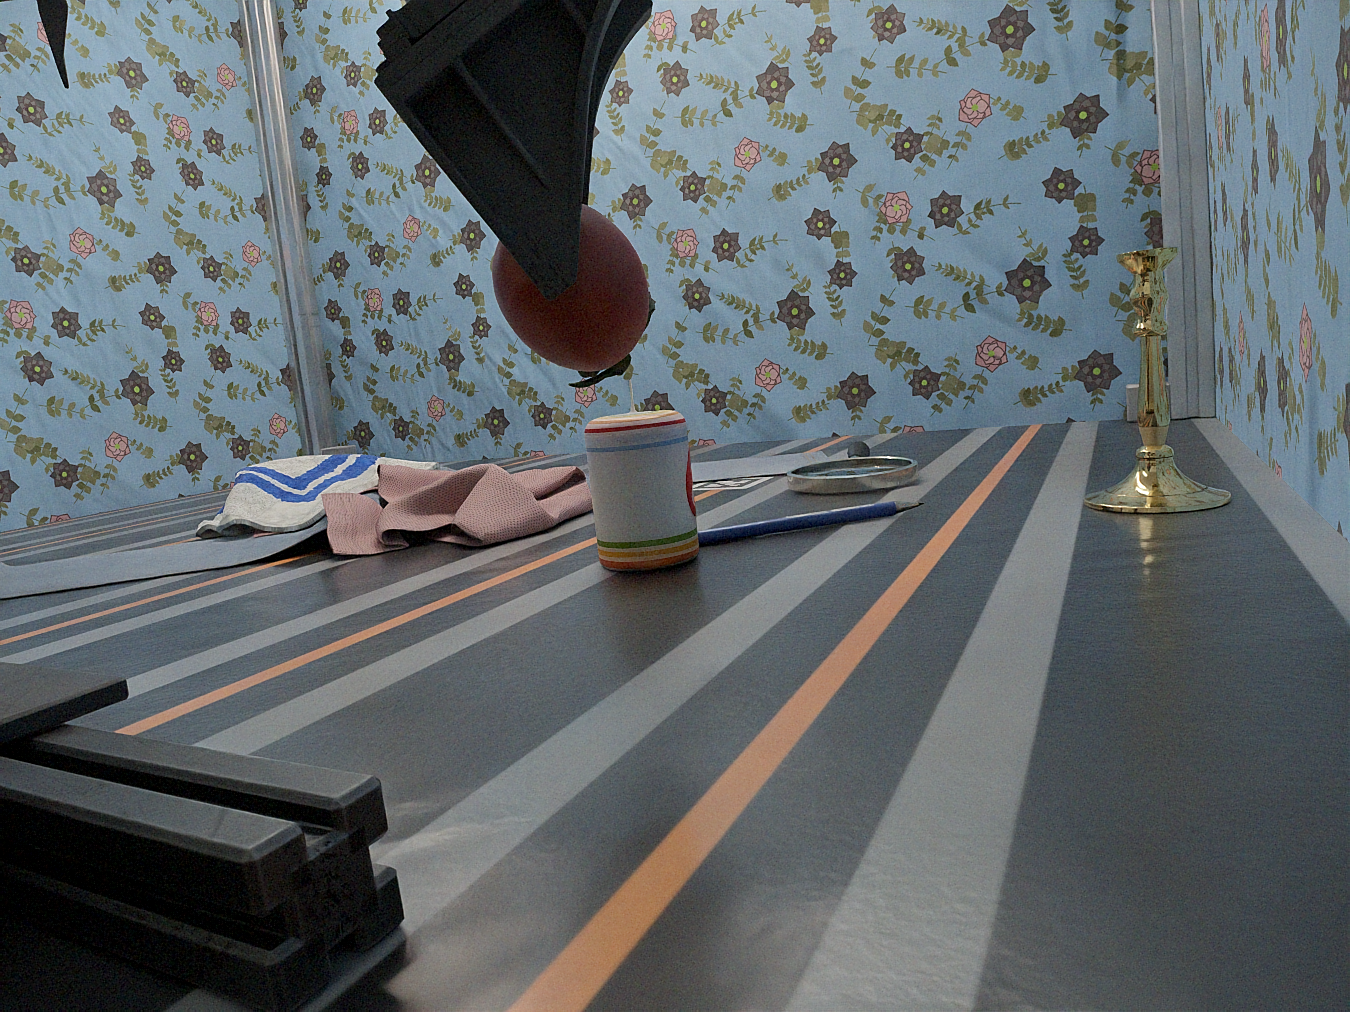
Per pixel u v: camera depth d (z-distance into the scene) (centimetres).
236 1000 14.7
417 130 27.5
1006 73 91.4
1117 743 20.8
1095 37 87.2
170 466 120.3
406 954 15.7
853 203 100.7
